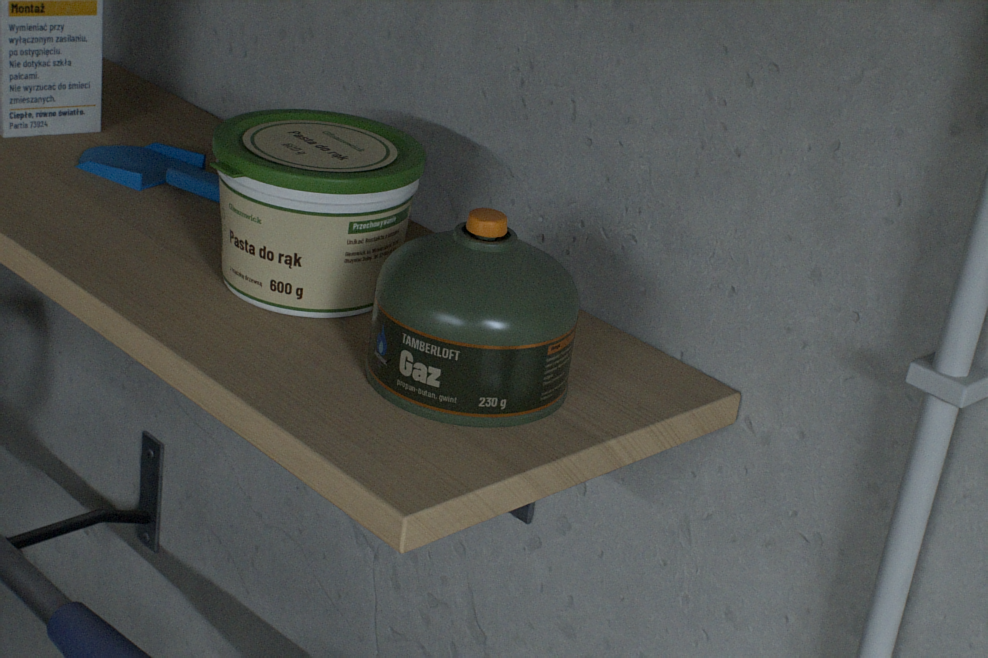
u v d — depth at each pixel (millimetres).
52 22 1073
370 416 790
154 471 1367
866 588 840
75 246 936
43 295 1459
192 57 1204
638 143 894
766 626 896
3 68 1067
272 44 1127
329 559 1205
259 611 1294
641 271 911
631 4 878
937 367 754
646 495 944
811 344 834
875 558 832
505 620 1065
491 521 1055
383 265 817
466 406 789
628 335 922
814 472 849
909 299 785
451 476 746
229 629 1334
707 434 899
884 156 779
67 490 1502
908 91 763
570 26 914
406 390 796
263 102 1150
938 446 766
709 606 925
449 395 787
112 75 1250
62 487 1508
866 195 791
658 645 963
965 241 757
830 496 845
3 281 1511
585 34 907
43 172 1039
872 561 834
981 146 741
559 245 956
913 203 773
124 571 1451
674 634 951
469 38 978
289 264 868
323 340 863
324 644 1233
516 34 947
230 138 879
